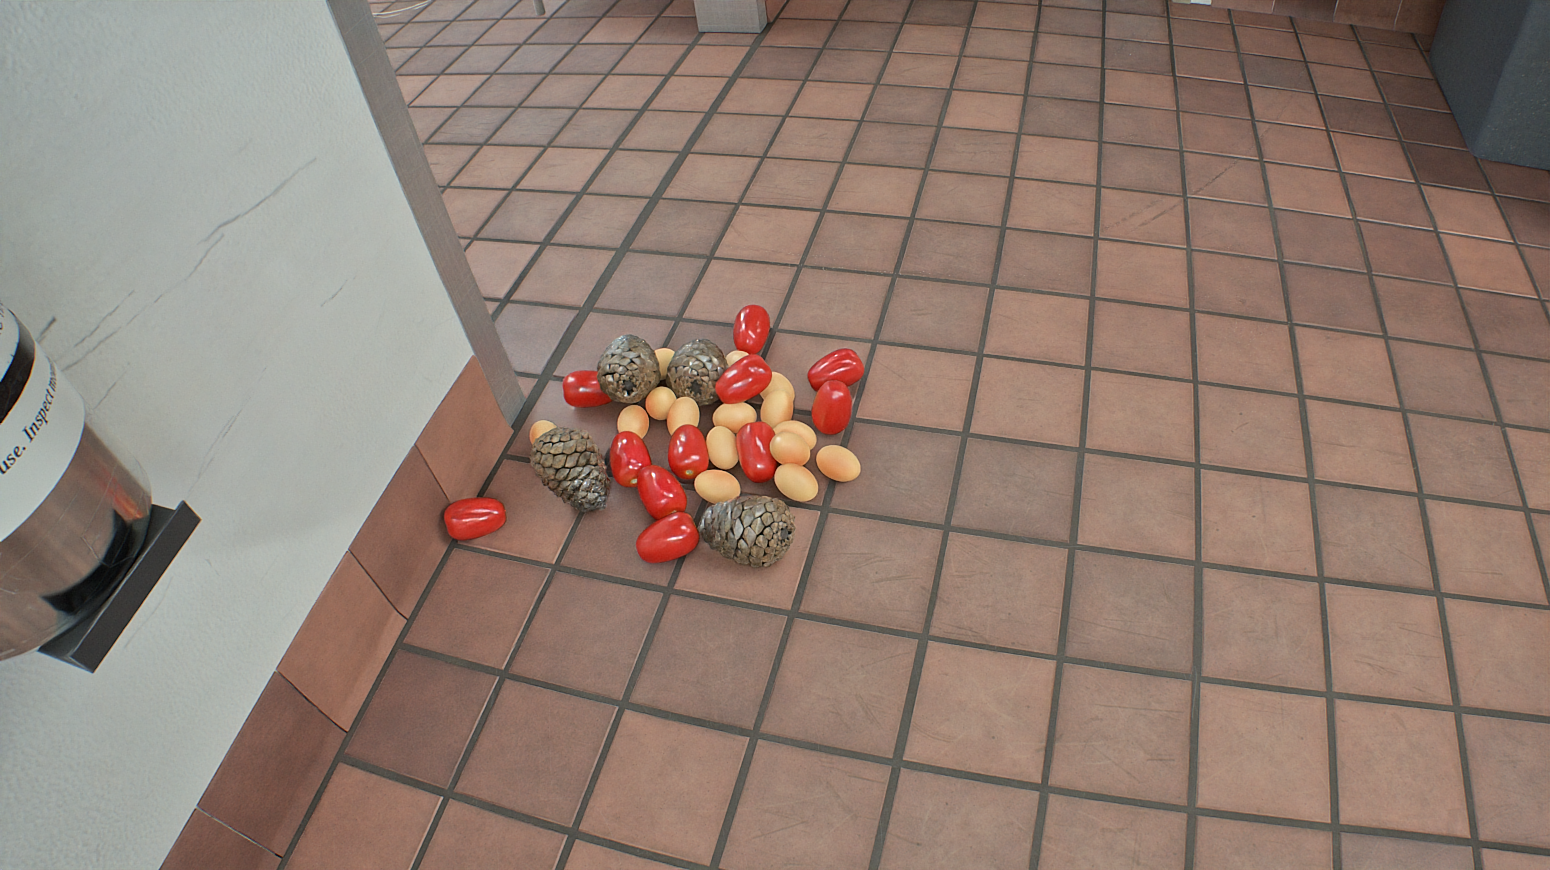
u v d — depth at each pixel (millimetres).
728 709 1001
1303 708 937
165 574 745
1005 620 1050
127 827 713
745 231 1582
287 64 805
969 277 1457
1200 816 872
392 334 1031
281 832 903
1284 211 1527
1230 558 1076
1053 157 1673
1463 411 1195
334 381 945
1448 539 1058
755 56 2031
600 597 1110
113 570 504
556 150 1824
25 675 615
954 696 992
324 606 958
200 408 768
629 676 1037
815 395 1232
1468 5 1667
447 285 1118
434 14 2418
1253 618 1018
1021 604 1062
